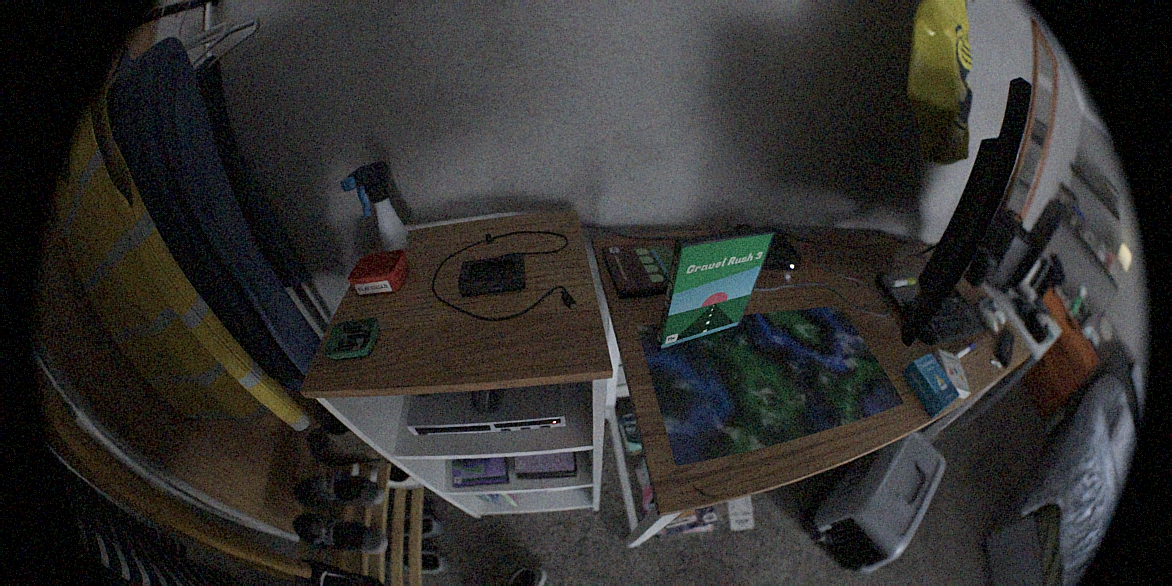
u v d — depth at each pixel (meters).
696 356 0.447
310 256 0.627
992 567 0.397
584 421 0.577
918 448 0.710
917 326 0.349
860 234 0.779
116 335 0.161
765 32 0.393
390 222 0.496
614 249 0.602
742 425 0.371
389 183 0.553
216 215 0.209
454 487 0.705
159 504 0.090
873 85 0.442
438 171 0.558
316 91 0.370
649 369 0.434
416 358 0.373
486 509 0.893
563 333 0.399
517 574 0.772
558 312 0.424
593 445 0.533
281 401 0.332
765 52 0.426
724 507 0.936
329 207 0.554
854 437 0.345
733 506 0.935
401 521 0.766
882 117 0.502
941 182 0.625
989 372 0.384
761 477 0.325
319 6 0.240
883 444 0.331
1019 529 0.349
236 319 0.317
